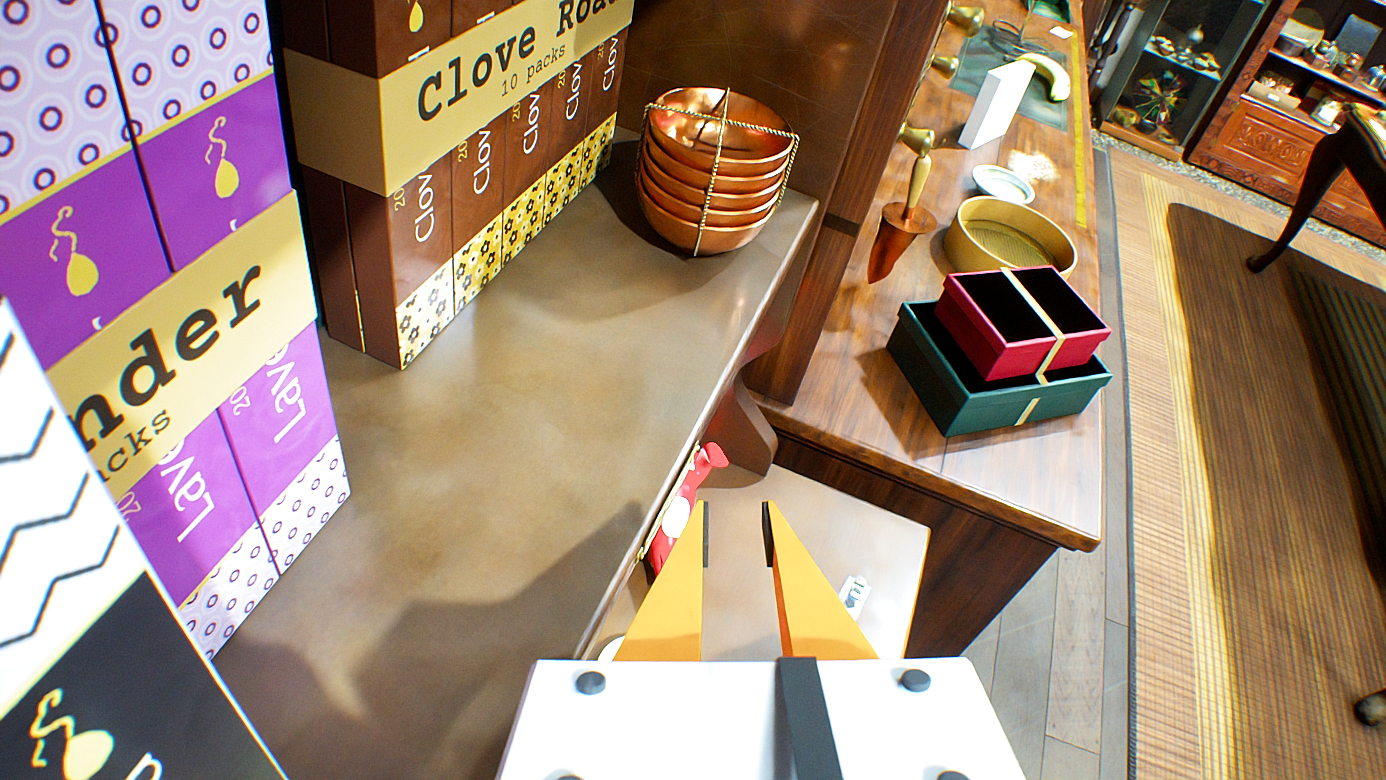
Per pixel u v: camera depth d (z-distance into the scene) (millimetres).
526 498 339
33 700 87
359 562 302
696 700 154
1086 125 1454
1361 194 3569
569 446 363
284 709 257
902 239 837
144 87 159
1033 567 801
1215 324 2764
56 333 160
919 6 512
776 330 645
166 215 179
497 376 384
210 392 216
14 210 140
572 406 380
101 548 91
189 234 188
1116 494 2057
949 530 808
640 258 470
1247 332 2777
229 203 198
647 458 368
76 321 164
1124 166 3569
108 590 94
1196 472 2176
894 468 763
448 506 328
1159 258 3015
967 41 1639
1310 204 2854
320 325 386
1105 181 3413
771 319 640
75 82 142
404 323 358
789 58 503
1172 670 1690
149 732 112
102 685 98
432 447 347
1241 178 3746
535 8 354
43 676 87
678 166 423
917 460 760
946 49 1574
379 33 261
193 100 173
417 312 366
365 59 268
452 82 316
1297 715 1658
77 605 90
